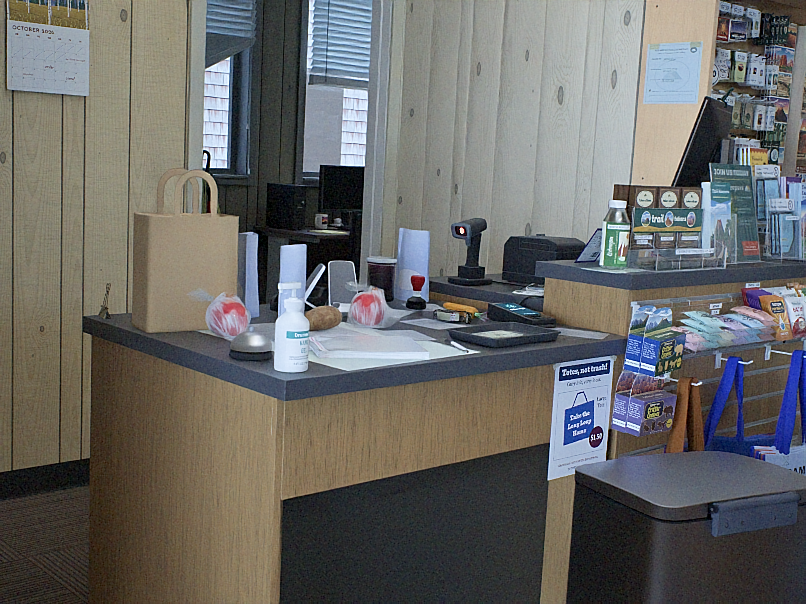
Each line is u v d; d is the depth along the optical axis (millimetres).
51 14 3505
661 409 2566
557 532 2763
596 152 3817
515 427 2344
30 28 3465
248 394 1991
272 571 1942
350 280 2657
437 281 3063
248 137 6929
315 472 1975
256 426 1977
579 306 2670
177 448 2198
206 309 2334
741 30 3752
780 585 2030
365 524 2355
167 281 2274
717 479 2032
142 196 3828
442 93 4382
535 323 2584
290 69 7092
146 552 2321
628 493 1950
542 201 4016
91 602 2537
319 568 2281
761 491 1983
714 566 1938
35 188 3561
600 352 2472
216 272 2336
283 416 1910
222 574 2093
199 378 2119
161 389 2234
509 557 2708
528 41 4025
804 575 2063
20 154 3512
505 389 2304
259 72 6933
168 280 2275
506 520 2680
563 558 2752
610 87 3757
